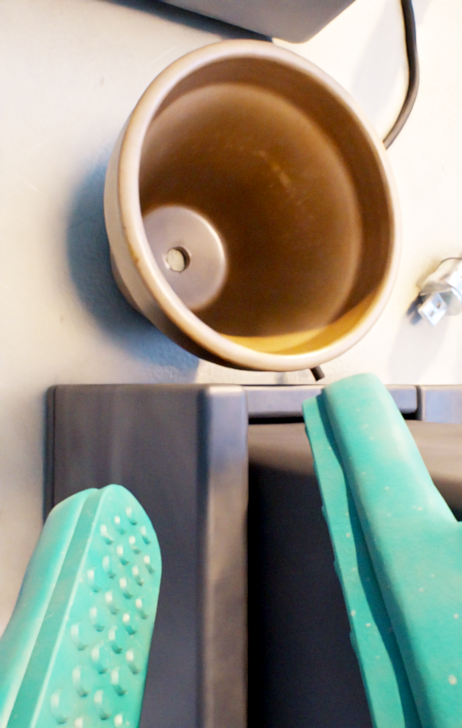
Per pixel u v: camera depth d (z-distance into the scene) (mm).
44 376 263
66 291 269
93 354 274
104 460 180
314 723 109
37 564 77
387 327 359
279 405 207
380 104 362
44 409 263
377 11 363
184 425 128
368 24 359
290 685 116
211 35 308
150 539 92
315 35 307
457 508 84
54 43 269
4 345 256
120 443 166
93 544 78
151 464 145
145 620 82
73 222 271
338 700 104
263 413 204
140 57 289
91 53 277
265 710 124
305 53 336
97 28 279
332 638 105
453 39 394
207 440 122
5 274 257
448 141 389
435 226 381
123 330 281
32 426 260
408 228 370
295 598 115
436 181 383
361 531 56
